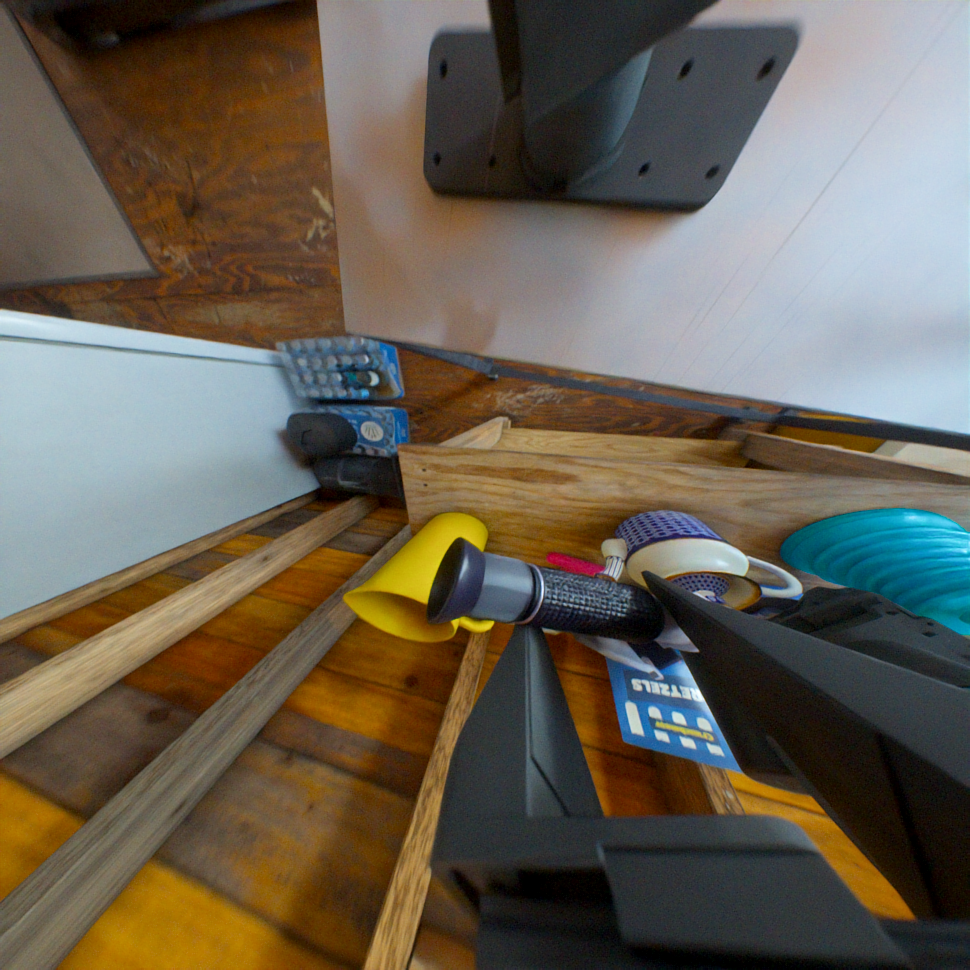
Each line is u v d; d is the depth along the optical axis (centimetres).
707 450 81.2
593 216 17.8
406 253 21.4
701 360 21.3
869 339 18.4
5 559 52.8
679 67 13.5
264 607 78.8
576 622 8.6
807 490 28.3
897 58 12.5
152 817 35.7
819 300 17.8
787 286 17.8
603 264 19.2
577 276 19.9
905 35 12.2
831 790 6.0
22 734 47.3
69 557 60.4
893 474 44.5
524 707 6.4
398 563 29.5
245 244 88.0
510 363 91.6
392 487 114.5
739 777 46.4
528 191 17.3
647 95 14.2
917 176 14.2
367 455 133.6
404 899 27.9
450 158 17.2
